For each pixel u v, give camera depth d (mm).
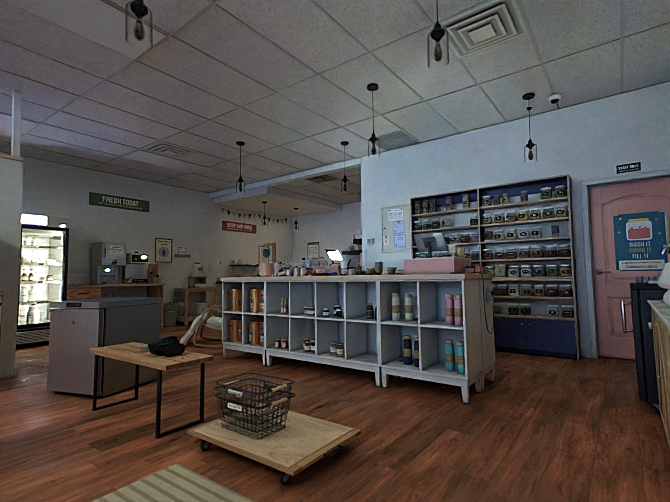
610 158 4493
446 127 5338
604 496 1727
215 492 1758
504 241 4893
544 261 4819
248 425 2264
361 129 5351
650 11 3114
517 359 4428
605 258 4572
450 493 1737
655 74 4079
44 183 6614
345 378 3666
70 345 3304
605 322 4539
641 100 4359
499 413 2717
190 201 8784
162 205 8245
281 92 4262
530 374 3766
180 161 6674
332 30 3222
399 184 6105
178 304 8423
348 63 3711
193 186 8535
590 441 2276
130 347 3010
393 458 2063
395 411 2765
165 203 8301
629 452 2145
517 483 1821
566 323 4442
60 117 4915
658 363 2387
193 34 3265
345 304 3612
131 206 7723
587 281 4552
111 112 4760
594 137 4594
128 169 7195
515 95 4439
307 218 11140
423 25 3177
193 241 8792
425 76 3975
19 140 4208
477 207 5113
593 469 1957
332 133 5486
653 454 2127
